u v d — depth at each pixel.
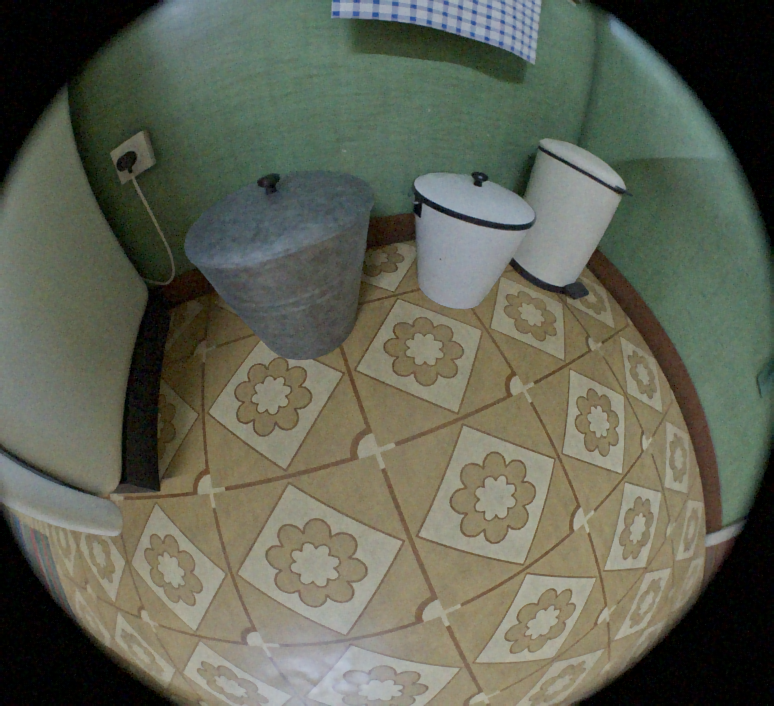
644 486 0.280
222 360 0.468
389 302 0.549
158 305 0.480
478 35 0.169
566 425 0.387
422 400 0.427
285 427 0.399
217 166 0.347
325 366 0.463
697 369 0.292
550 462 0.353
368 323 0.517
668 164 0.191
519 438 0.382
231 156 0.344
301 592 0.248
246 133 0.319
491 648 0.166
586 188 0.333
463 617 0.217
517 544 0.281
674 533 0.166
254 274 0.248
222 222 0.256
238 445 0.376
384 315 0.529
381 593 0.253
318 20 0.153
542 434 0.382
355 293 0.410
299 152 0.395
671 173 0.199
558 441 0.372
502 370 0.456
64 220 0.130
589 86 0.256
